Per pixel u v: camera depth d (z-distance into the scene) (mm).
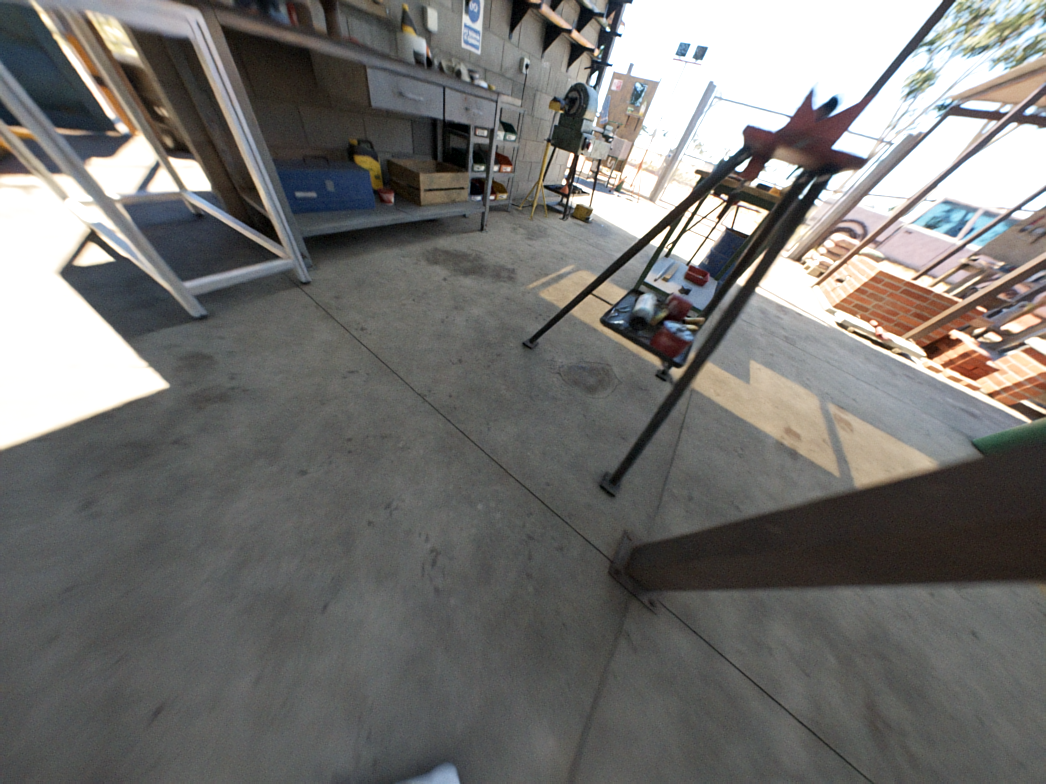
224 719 429
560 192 2989
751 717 569
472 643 564
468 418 957
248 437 748
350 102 1546
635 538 784
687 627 663
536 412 1042
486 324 1361
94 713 403
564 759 479
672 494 921
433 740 464
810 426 1374
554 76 2600
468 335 1271
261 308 1104
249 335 995
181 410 756
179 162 1973
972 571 247
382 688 493
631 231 3448
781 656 659
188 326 961
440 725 478
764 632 688
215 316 1021
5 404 662
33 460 600
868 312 2785
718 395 1380
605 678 568
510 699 519
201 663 464
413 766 440
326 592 568
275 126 1368
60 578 490
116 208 706
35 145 1687
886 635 743
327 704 466
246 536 601
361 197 1514
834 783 522
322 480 717
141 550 544
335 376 955
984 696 684
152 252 802
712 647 647
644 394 1255
